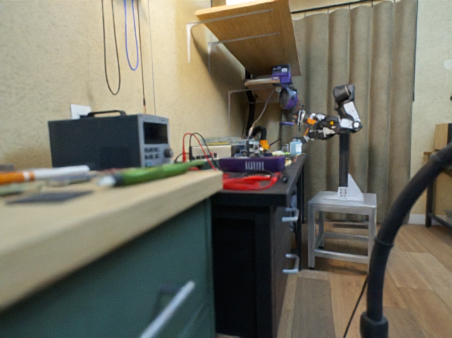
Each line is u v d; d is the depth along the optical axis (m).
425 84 2.646
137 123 0.550
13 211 0.203
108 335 0.229
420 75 2.650
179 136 1.390
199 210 0.414
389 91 2.715
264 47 1.888
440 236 2.431
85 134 0.595
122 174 0.298
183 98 1.433
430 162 0.481
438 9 2.551
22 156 0.637
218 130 1.966
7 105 0.606
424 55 2.622
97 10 0.860
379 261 0.556
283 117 3.027
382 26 2.599
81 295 0.202
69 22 0.761
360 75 2.714
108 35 0.907
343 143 1.877
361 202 1.782
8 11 0.609
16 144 0.625
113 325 0.235
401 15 2.566
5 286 0.132
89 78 0.829
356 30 2.673
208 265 0.446
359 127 1.666
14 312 0.157
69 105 0.761
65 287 0.189
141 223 0.236
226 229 0.557
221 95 2.031
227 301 0.575
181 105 1.411
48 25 0.701
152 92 1.156
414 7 2.518
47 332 0.176
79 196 0.249
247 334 0.571
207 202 0.440
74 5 0.777
